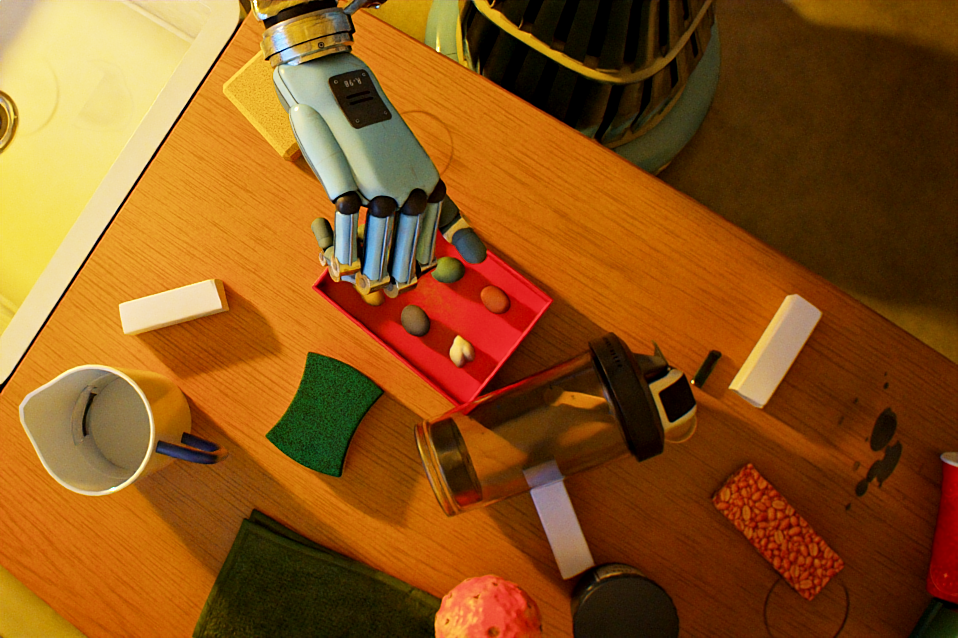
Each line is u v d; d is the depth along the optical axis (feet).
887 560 2.231
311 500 2.649
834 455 2.331
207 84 2.976
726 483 2.362
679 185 5.328
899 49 5.146
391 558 2.564
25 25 4.037
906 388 2.314
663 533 2.404
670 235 2.559
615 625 2.162
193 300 2.756
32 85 3.971
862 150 5.099
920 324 4.827
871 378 2.345
